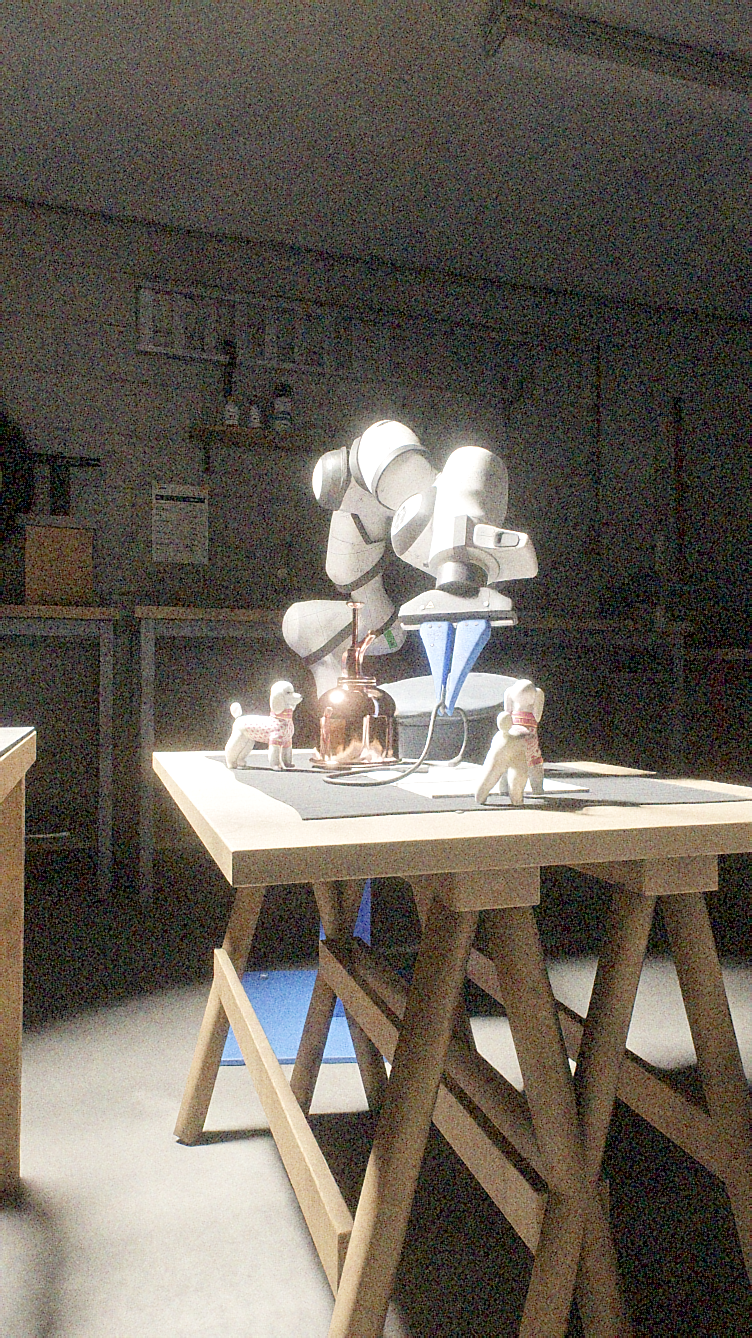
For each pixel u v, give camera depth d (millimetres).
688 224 3223
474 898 617
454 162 2841
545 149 2775
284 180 2943
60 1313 914
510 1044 1579
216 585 3289
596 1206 668
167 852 3230
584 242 3346
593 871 728
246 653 3324
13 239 3073
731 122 2654
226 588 3301
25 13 2243
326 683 1678
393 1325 896
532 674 3711
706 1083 711
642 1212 1086
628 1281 963
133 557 3195
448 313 3593
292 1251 1008
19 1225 1059
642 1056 1534
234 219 3187
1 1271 979
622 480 3854
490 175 2912
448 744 1137
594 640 3047
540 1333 653
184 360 3256
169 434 3237
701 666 3926
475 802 740
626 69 2310
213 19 2251
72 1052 1544
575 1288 673
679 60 2347
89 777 3144
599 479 3758
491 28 2234
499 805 722
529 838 597
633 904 679
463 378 3505
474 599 1001
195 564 3265
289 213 3144
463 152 2789
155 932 2280
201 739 3270
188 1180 1150
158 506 3221
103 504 3162
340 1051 1517
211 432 3138
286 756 1026
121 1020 1688
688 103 2444
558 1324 649
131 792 3190
